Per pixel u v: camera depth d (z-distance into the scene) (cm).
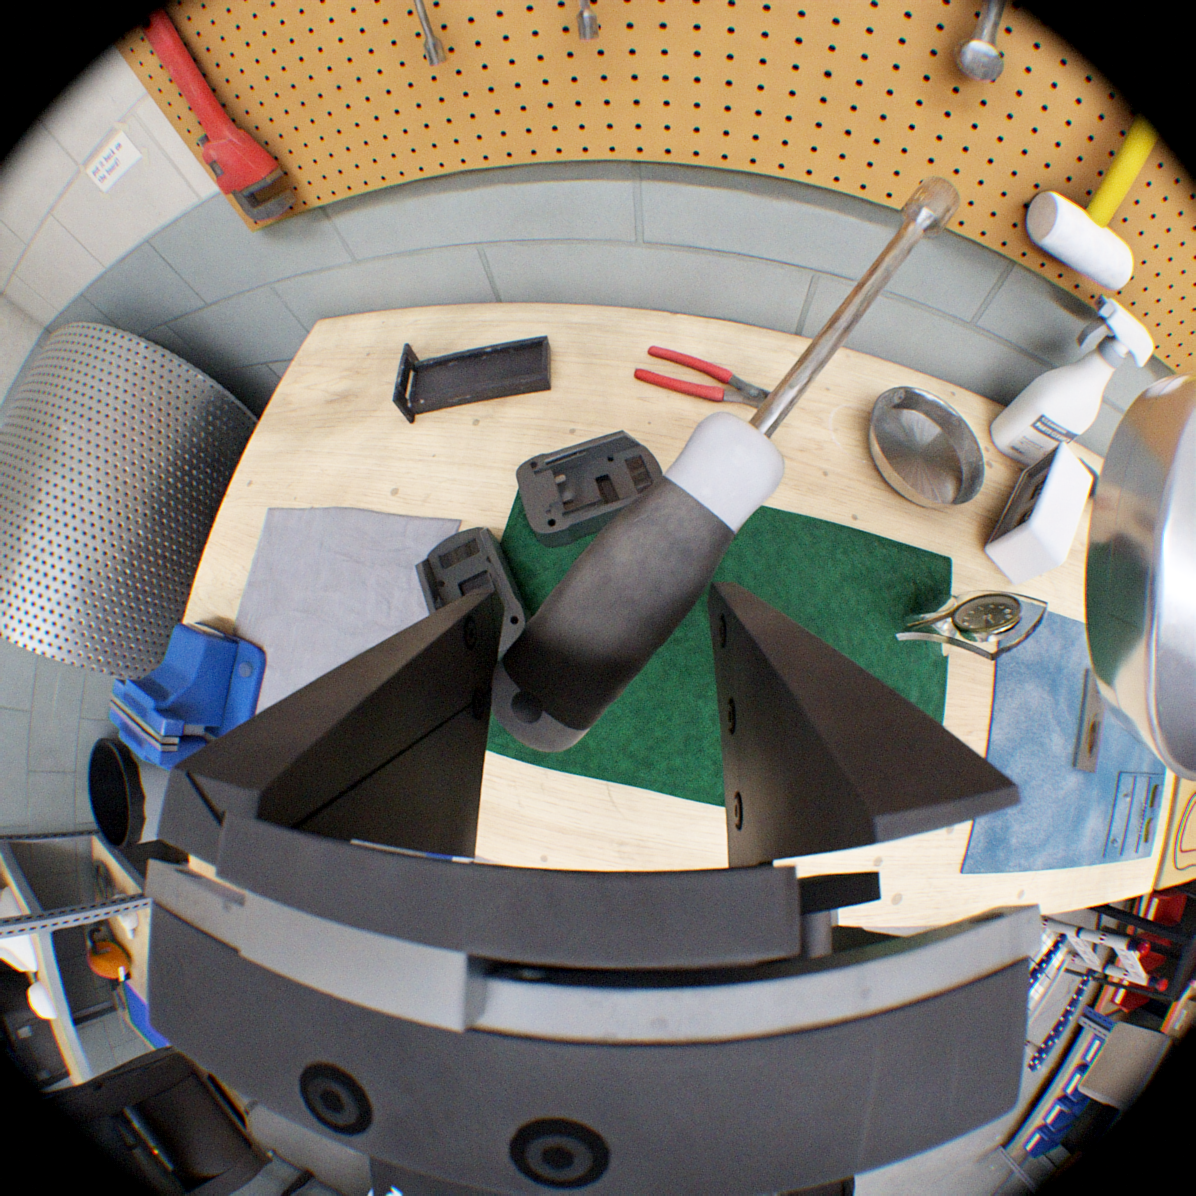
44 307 40.1
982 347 36.4
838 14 9.8
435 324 54.5
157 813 90.1
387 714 6.8
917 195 8.1
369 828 5.8
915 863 32.9
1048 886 28.5
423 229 42.0
